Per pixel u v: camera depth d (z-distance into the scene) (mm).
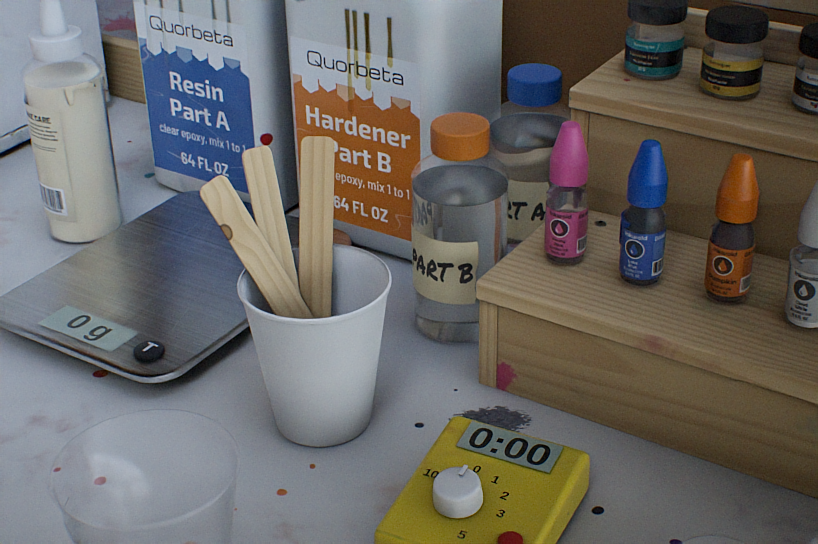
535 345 713
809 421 638
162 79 917
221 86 888
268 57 867
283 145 905
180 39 890
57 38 836
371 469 683
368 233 874
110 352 750
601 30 915
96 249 857
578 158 692
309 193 695
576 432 707
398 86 805
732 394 656
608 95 739
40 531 645
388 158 835
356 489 669
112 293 808
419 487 633
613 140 753
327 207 697
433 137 735
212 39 874
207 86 896
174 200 916
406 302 827
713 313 678
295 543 635
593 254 734
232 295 803
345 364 666
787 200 709
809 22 831
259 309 700
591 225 764
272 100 883
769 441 656
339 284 716
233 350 783
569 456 643
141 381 732
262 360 680
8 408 735
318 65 833
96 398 742
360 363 673
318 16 816
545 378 720
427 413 724
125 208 947
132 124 1078
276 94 884
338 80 829
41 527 648
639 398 690
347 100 832
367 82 817
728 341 655
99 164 879
